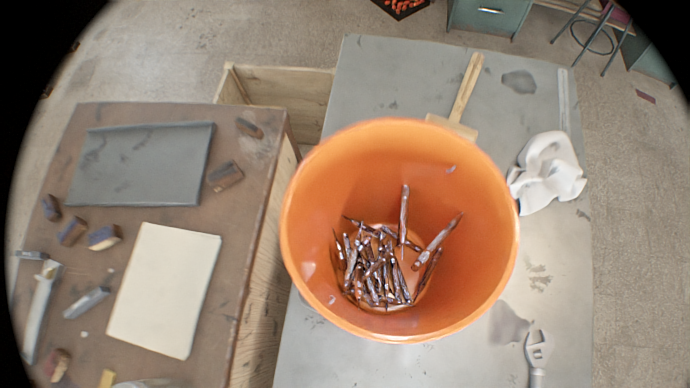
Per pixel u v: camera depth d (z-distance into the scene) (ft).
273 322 2.253
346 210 1.693
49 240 1.694
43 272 1.636
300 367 1.827
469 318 1.005
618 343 4.625
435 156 1.316
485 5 5.414
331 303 1.159
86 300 1.529
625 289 4.838
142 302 1.577
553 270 1.955
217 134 1.847
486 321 1.883
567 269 1.956
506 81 2.324
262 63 6.017
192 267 1.621
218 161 1.801
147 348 1.536
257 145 1.823
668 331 4.643
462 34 6.179
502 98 2.282
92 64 6.225
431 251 1.382
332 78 3.676
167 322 1.551
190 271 1.616
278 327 2.401
